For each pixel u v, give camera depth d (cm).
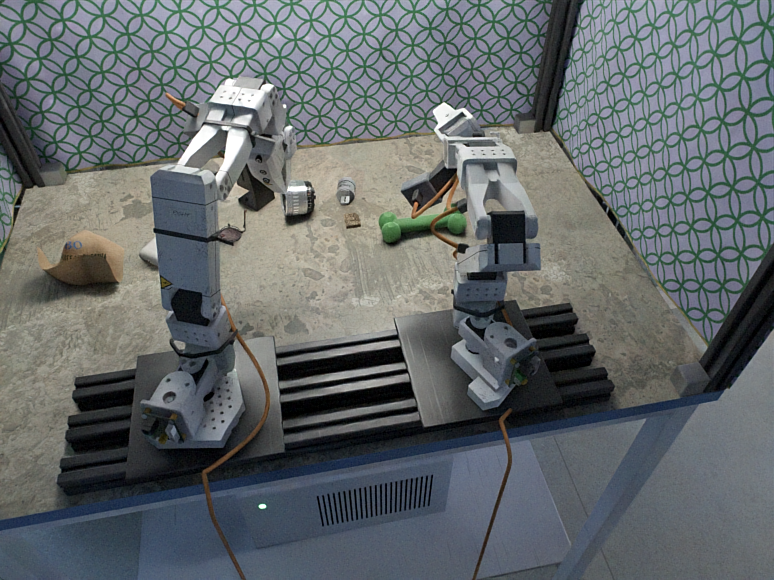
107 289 83.6
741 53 63.9
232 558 66.6
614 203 94.3
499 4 95.5
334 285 84.3
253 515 114.4
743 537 150.5
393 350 73.5
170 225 55.4
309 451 66.5
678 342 77.8
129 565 145.3
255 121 61.4
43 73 89.9
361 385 69.5
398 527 128.7
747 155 65.5
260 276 85.4
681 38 73.3
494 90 106.4
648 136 82.9
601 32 89.8
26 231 91.6
